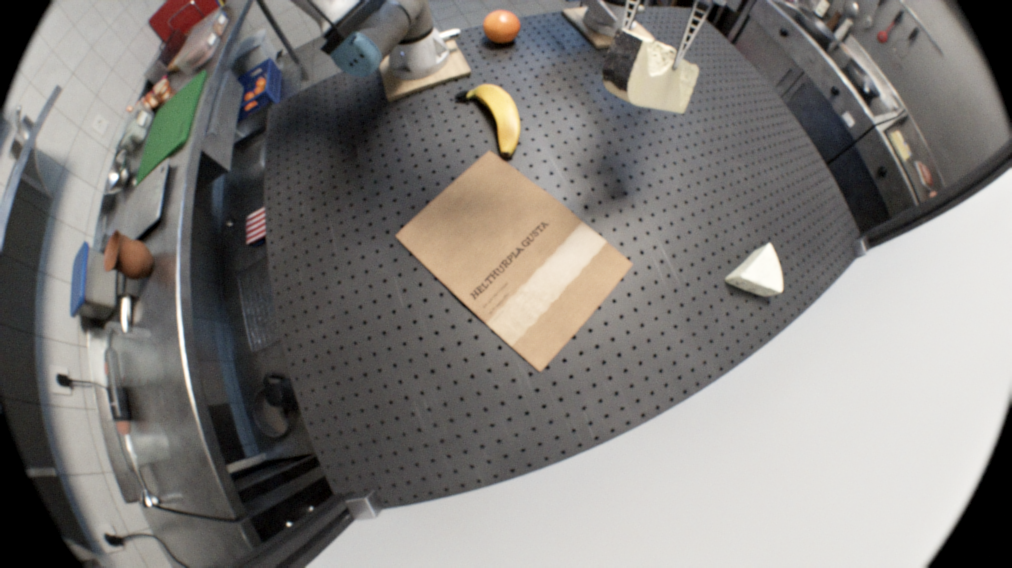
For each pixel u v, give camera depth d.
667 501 0.196
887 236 0.363
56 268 0.250
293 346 0.436
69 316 0.287
